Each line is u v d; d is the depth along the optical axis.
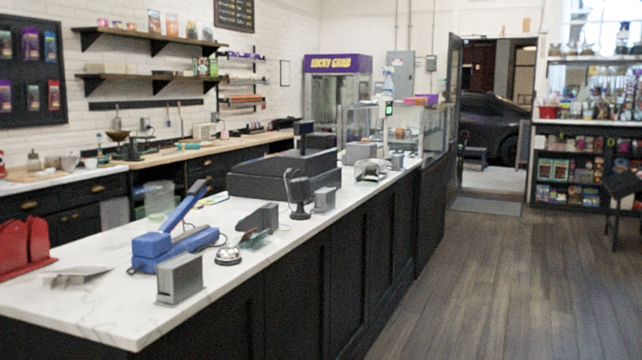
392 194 3.003
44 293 1.224
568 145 5.731
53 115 3.171
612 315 3.159
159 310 1.137
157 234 1.380
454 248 4.443
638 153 5.533
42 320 1.116
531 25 5.924
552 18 5.781
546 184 6.059
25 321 1.147
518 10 5.955
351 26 6.755
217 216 1.954
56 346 1.116
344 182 2.665
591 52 5.537
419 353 2.688
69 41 3.264
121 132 3.369
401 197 3.223
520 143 8.469
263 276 1.558
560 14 5.748
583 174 5.727
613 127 5.489
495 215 5.597
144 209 3.410
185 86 4.373
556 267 3.994
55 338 1.113
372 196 2.572
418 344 2.782
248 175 2.241
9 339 1.181
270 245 1.606
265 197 2.221
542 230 5.025
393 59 6.482
